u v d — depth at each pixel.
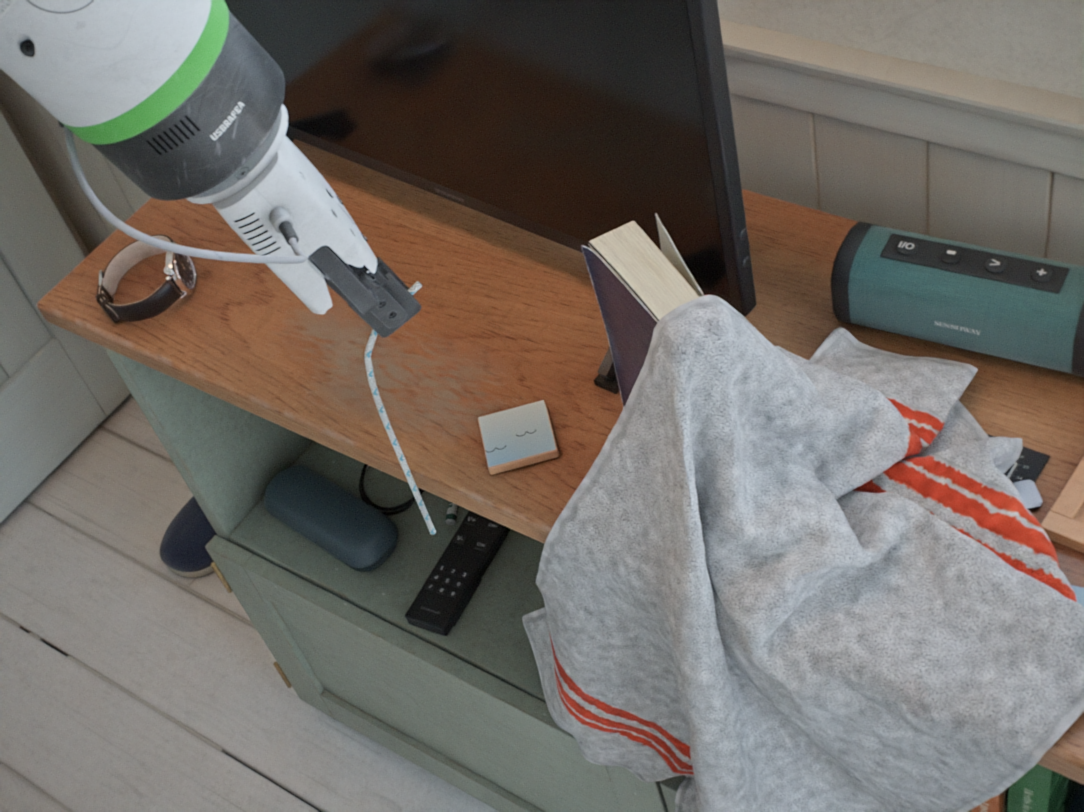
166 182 0.785
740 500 0.904
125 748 1.871
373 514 1.474
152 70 0.731
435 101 1.106
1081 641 0.859
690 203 0.995
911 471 0.958
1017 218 1.112
